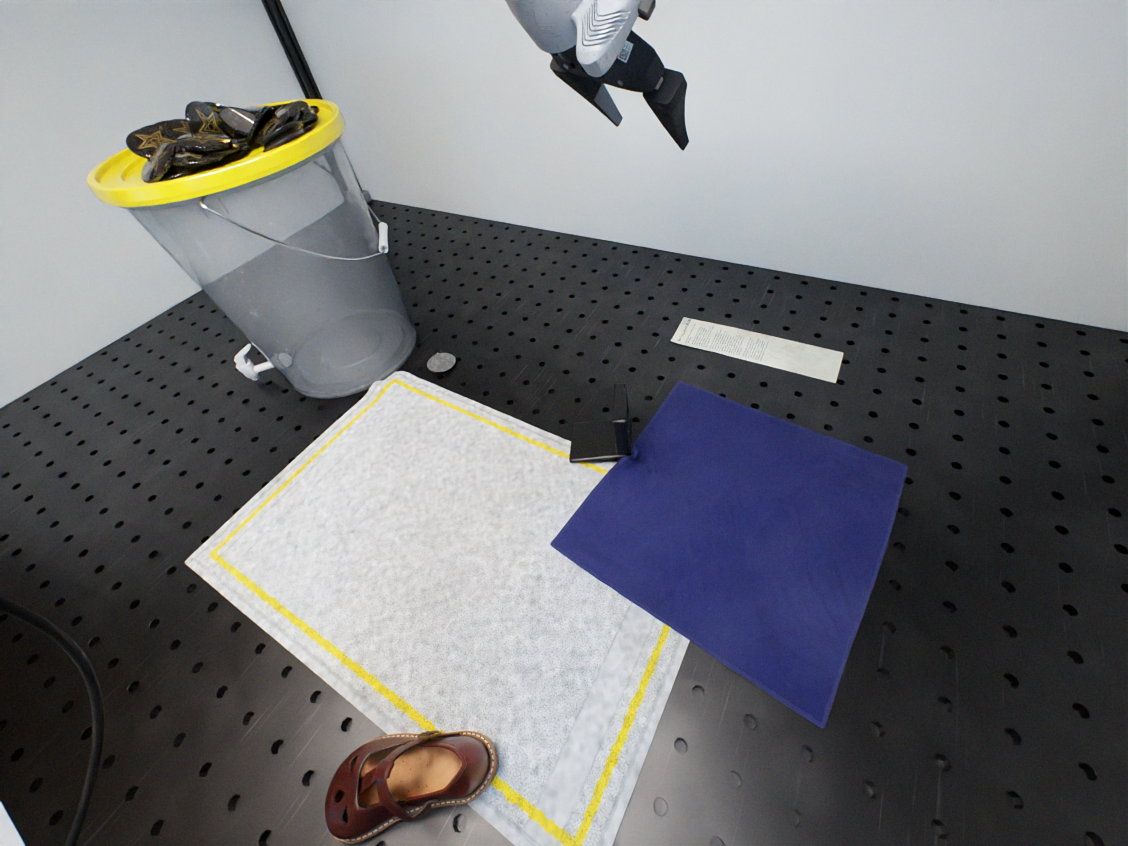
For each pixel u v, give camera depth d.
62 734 0.503
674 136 0.476
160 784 0.462
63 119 0.864
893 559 0.528
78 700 0.524
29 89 0.819
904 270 0.811
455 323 0.929
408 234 1.219
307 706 0.494
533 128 0.977
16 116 0.816
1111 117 0.575
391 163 1.259
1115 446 0.590
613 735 0.444
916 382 0.696
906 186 0.727
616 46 0.338
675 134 0.471
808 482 0.603
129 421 0.840
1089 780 0.389
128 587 0.614
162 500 0.707
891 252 0.801
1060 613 0.473
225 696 0.510
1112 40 0.535
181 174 0.541
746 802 0.404
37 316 0.914
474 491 0.649
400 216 1.300
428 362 0.844
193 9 0.971
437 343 0.892
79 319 0.968
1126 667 0.438
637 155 0.906
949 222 0.731
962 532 0.539
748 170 0.825
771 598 0.513
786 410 0.688
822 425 0.662
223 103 1.064
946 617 0.482
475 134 1.060
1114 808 0.377
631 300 0.914
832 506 0.577
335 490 0.677
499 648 0.507
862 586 0.511
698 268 0.962
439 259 1.111
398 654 0.515
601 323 0.876
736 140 0.801
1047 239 0.686
